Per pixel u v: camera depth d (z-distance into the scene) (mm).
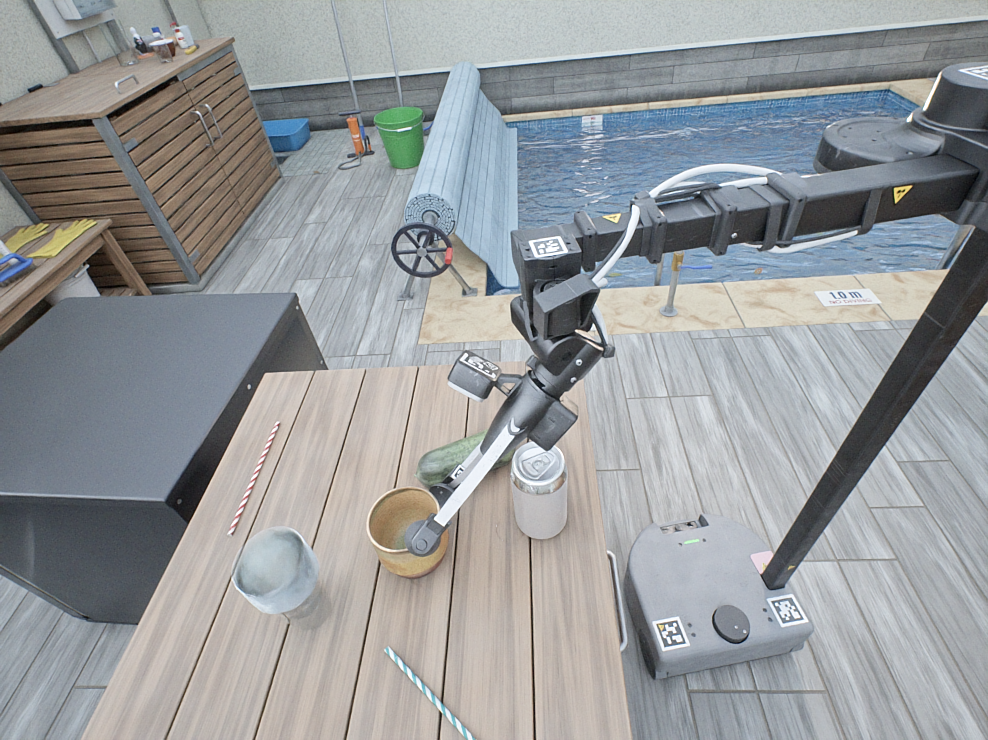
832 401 1704
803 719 1093
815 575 1305
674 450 1620
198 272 2547
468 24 3642
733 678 1159
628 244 513
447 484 649
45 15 2392
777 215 507
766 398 1739
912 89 3677
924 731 1060
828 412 1673
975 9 3498
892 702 1100
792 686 1138
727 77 3853
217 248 2710
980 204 524
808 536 970
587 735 493
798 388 1758
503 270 2595
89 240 2103
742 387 1785
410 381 873
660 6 3537
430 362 2027
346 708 528
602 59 3794
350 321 2273
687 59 3778
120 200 2391
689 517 1451
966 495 1423
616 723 498
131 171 2150
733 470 1548
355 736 510
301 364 1306
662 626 1103
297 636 585
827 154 601
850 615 1231
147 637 600
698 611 1118
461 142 2720
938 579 1271
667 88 3916
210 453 970
